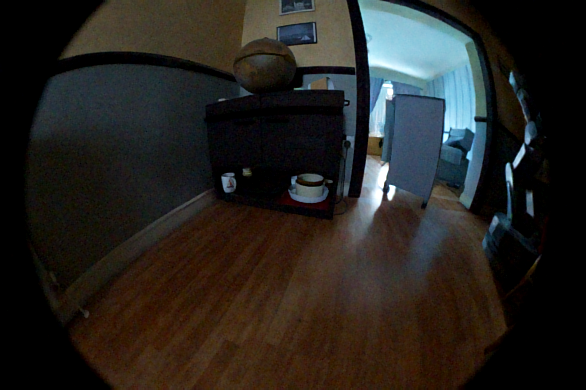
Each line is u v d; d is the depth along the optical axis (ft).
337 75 2.772
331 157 2.195
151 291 1.145
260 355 0.794
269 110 2.102
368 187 4.394
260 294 1.440
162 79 1.544
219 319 1.090
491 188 1.805
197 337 0.840
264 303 1.336
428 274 1.336
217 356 0.710
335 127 2.008
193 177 2.806
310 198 2.708
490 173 1.696
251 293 1.444
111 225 1.183
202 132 2.812
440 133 2.200
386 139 3.781
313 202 2.760
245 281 1.593
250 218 2.888
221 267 1.757
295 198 2.846
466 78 2.906
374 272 1.621
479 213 2.226
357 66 2.464
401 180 3.447
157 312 0.928
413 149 2.953
